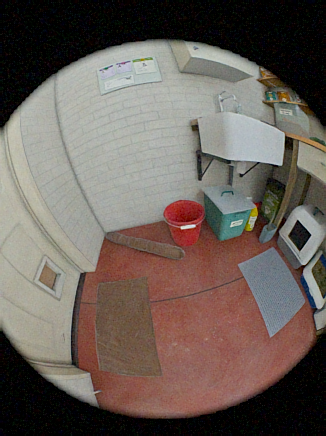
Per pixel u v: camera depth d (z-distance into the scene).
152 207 1.069
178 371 0.279
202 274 0.707
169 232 1.046
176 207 0.925
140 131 0.633
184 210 0.946
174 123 0.615
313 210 0.362
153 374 0.268
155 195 0.995
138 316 0.556
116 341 0.431
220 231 0.810
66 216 0.627
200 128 0.532
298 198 0.620
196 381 0.206
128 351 0.386
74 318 0.518
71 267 0.729
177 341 0.425
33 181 0.324
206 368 0.264
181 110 0.543
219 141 0.428
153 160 0.796
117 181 0.861
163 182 0.927
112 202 0.974
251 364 0.182
